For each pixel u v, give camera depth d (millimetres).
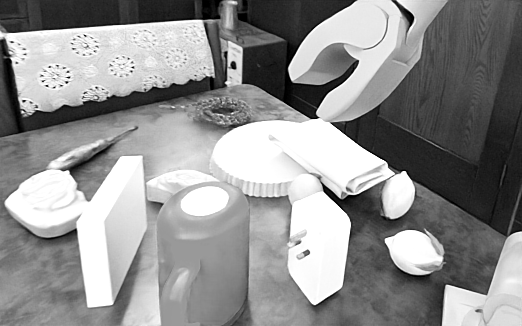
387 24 350
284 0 2245
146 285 495
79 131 784
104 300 460
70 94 837
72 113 842
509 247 459
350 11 362
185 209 421
